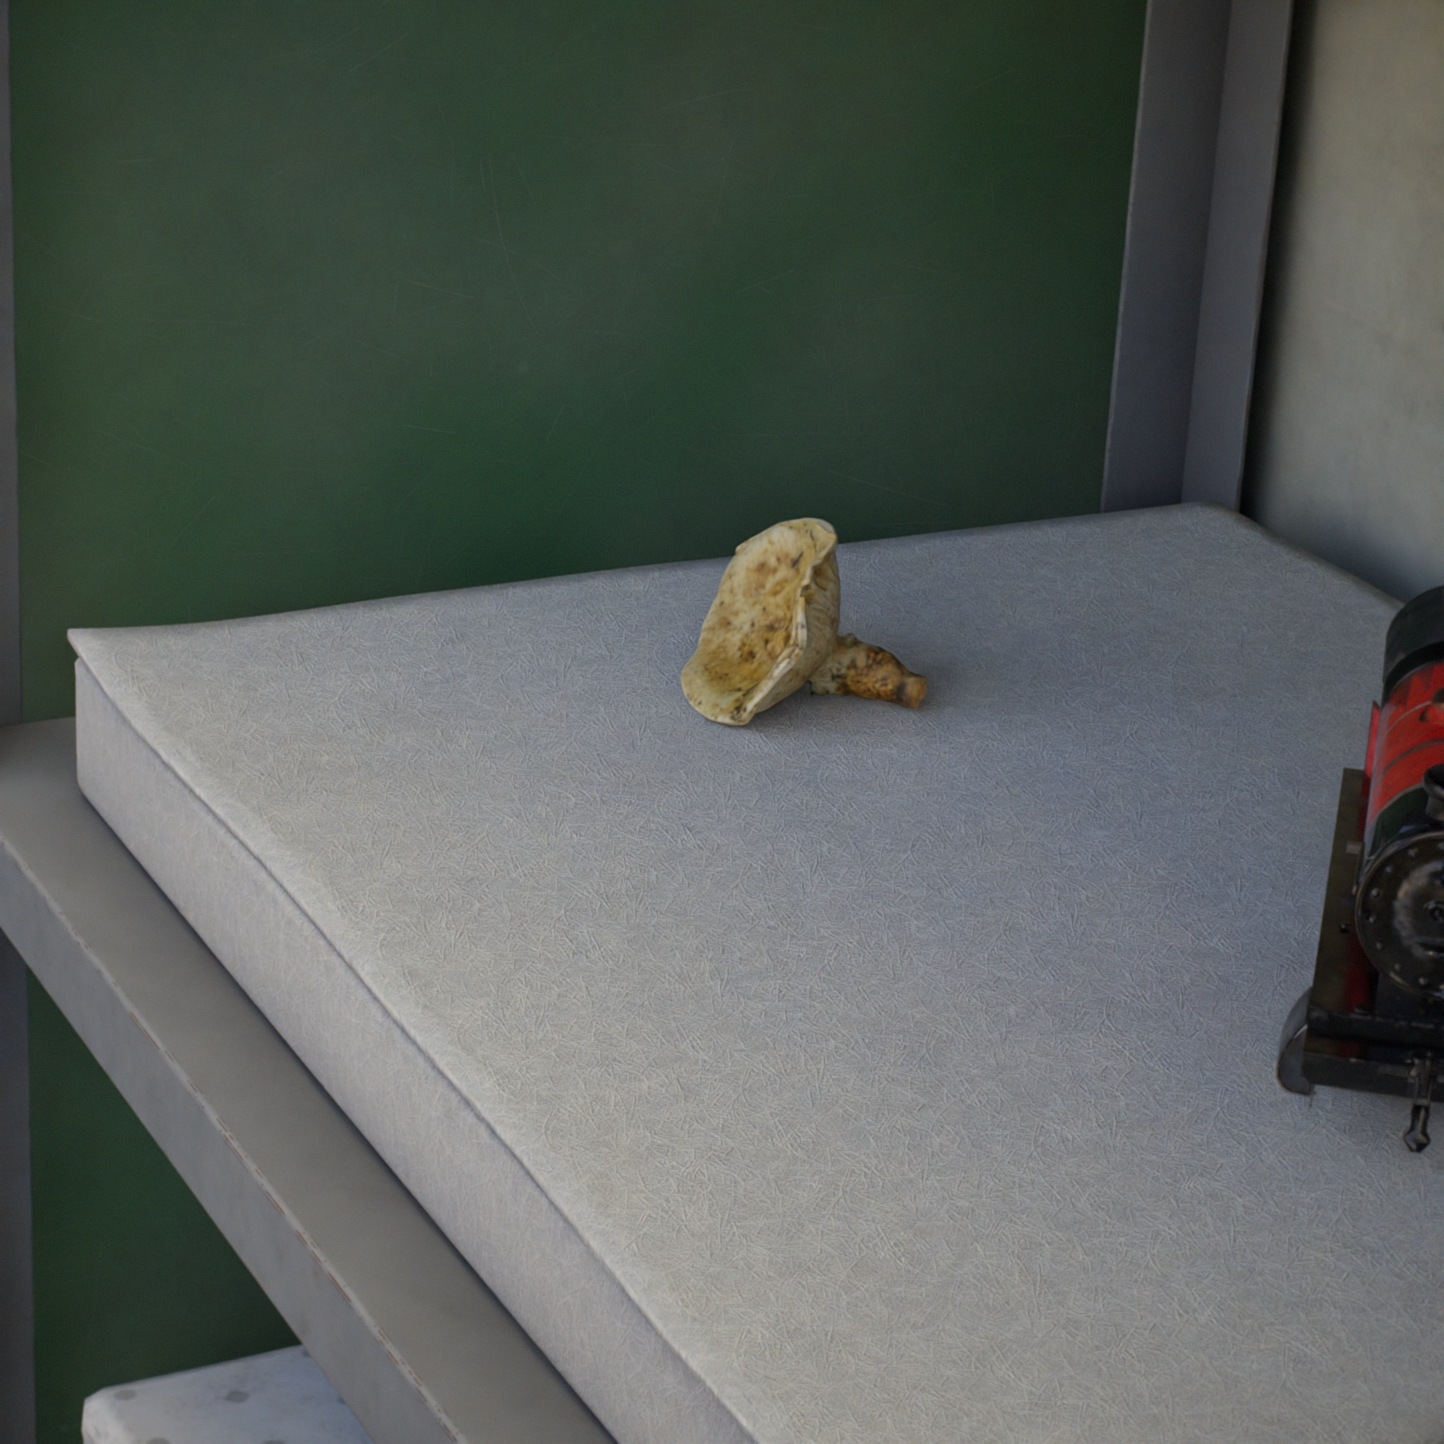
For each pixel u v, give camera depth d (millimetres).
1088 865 991
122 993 1001
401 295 1222
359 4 1179
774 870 978
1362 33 1238
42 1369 1306
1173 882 984
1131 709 1094
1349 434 1272
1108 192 1333
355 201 1202
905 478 1337
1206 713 1094
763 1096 863
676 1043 885
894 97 1279
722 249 1270
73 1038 1264
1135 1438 740
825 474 1321
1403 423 1245
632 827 998
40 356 1173
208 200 1179
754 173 1265
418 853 976
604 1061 875
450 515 1259
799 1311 778
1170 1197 830
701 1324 771
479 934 933
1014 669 1118
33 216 1155
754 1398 746
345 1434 1174
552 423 1264
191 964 1018
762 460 1307
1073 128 1317
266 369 1209
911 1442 735
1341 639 1156
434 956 921
